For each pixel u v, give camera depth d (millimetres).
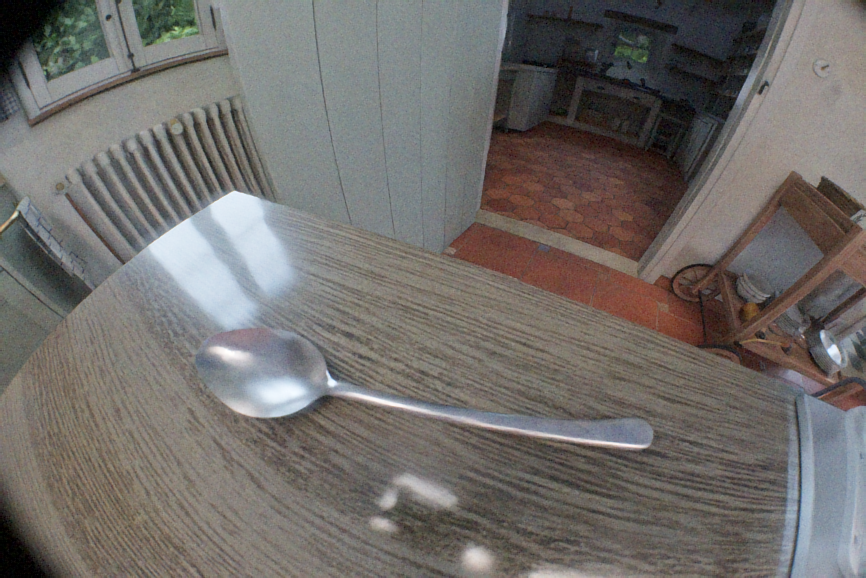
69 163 381
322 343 161
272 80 297
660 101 2547
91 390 105
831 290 702
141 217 671
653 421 138
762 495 96
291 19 243
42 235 263
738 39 1533
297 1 225
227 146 866
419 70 539
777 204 625
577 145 2698
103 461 79
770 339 707
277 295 184
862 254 306
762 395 146
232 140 899
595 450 127
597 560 86
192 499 85
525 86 2323
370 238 232
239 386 128
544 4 2354
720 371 161
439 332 174
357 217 667
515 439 132
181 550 64
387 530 96
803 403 130
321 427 127
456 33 541
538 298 198
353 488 108
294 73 318
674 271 1120
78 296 418
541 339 175
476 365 160
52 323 275
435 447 127
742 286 797
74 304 368
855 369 880
